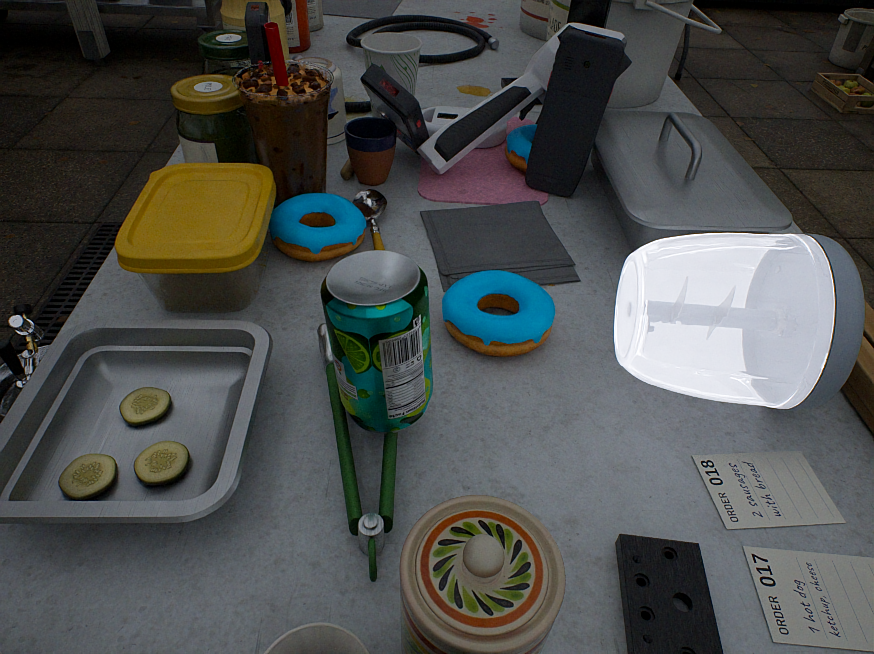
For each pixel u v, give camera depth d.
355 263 0.391
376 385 0.389
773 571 0.386
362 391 0.395
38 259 1.805
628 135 0.702
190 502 0.361
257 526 0.395
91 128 2.461
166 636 0.343
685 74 3.235
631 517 0.412
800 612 0.367
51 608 0.352
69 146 2.338
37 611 0.350
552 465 0.440
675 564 0.375
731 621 0.363
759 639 0.356
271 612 0.355
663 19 0.854
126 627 0.346
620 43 0.616
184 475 0.420
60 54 3.060
